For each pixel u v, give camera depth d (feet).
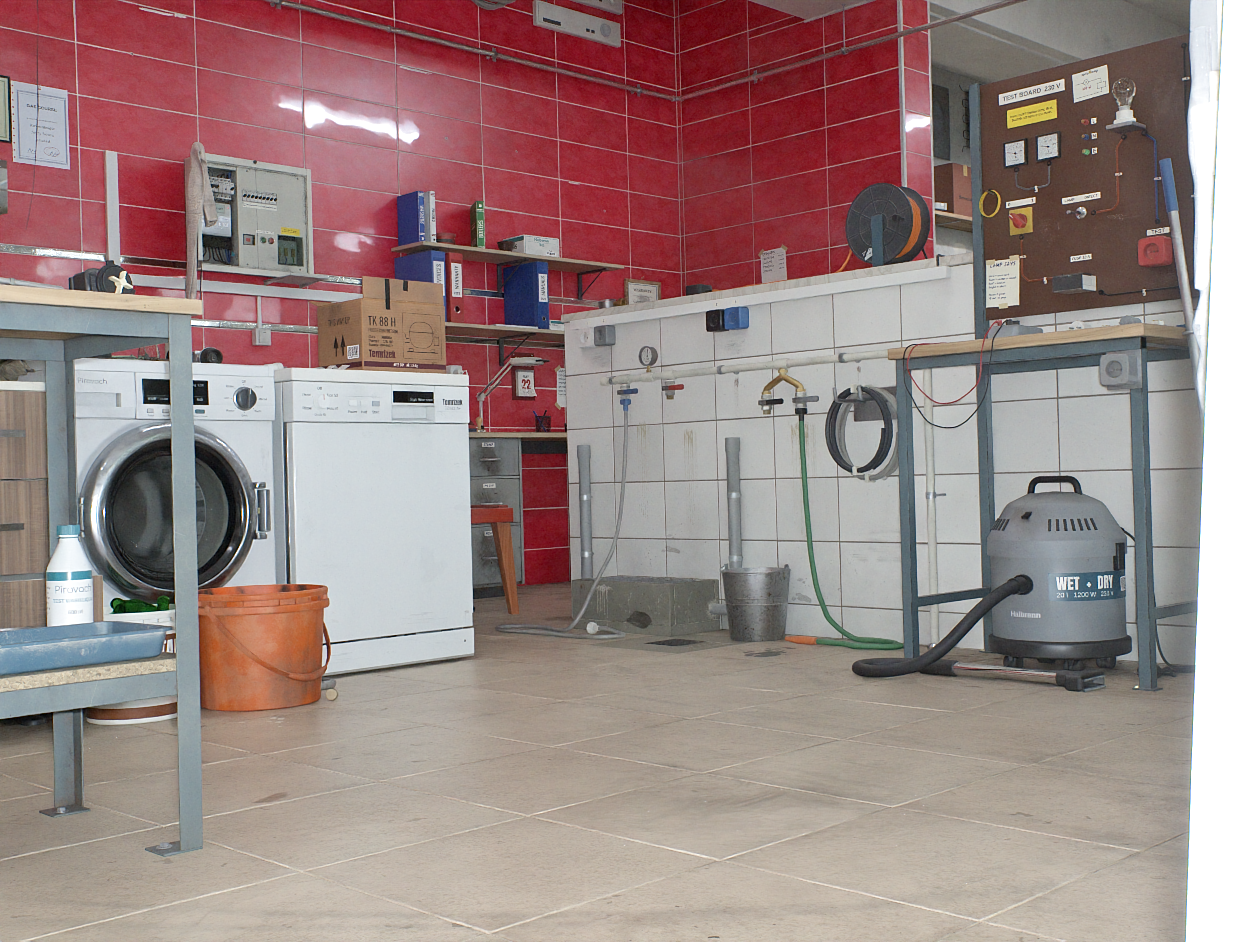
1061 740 8.932
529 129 23.624
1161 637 12.243
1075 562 11.542
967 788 7.648
